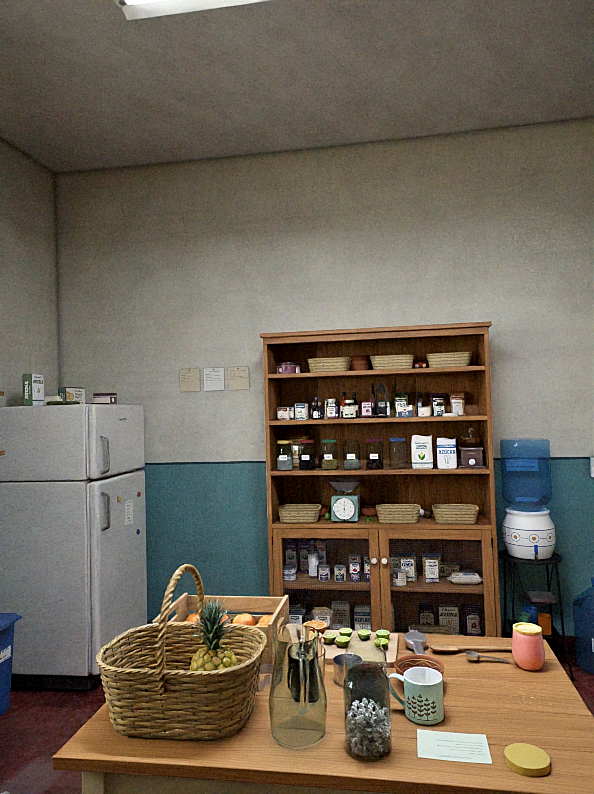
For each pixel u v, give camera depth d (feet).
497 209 11.948
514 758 3.985
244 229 12.813
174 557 12.915
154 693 4.357
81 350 13.382
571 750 4.161
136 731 4.438
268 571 12.563
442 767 3.987
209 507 12.809
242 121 11.341
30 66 9.460
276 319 12.653
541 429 11.718
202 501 12.838
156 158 12.883
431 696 4.499
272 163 12.741
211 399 12.854
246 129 11.664
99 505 10.541
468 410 11.878
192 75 9.774
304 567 12.058
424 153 12.212
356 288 12.383
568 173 11.743
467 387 11.891
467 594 11.808
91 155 12.672
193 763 4.111
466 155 12.072
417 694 4.514
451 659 5.618
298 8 8.242
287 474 11.308
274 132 11.820
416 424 12.041
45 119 11.120
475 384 11.867
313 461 11.409
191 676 4.287
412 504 11.519
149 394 13.093
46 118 11.084
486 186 11.994
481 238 11.987
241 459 12.714
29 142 12.033
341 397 12.307
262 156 12.781
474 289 11.987
